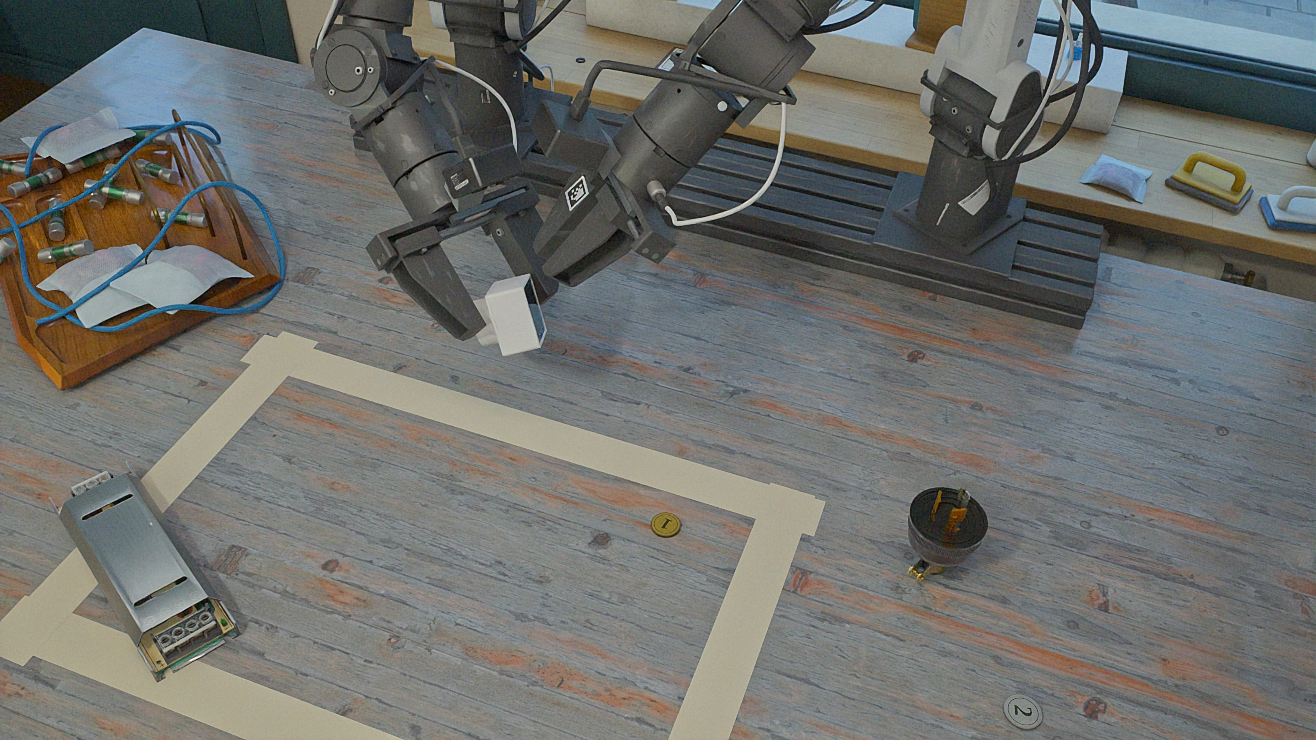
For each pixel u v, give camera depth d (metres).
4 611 0.794
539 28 1.099
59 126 1.171
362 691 0.759
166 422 0.928
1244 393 0.997
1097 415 0.971
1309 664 0.800
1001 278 1.041
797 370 0.998
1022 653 0.799
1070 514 0.891
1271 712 0.772
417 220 0.848
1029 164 1.688
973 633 0.809
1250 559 0.865
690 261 1.103
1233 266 1.864
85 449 0.904
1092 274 1.046
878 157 1.704
